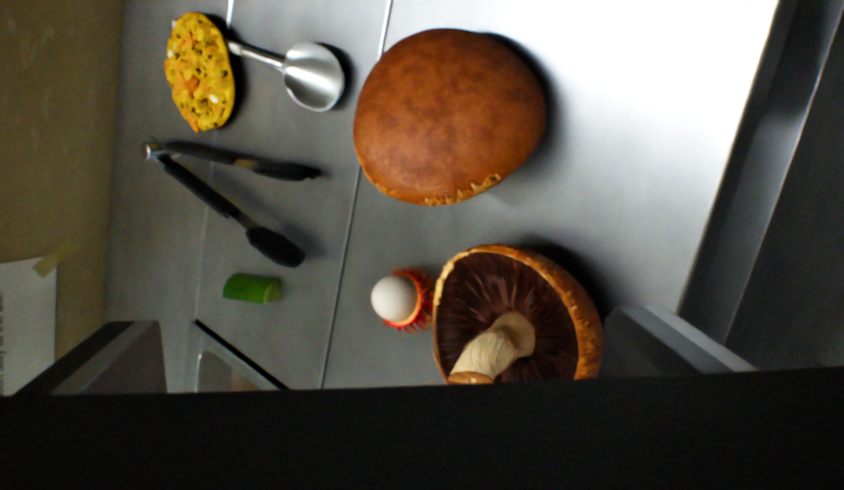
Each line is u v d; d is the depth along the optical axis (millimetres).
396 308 527
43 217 777
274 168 601
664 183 433
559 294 434
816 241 716
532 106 448
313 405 53
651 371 99
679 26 413
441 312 499
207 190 677
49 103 737
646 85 431
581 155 463
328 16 578
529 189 490
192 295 748
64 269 817
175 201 743
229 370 785
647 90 431
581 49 452
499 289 474
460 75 443
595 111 453
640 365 104
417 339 569
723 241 571
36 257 786
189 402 53
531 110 447
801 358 932
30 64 709
